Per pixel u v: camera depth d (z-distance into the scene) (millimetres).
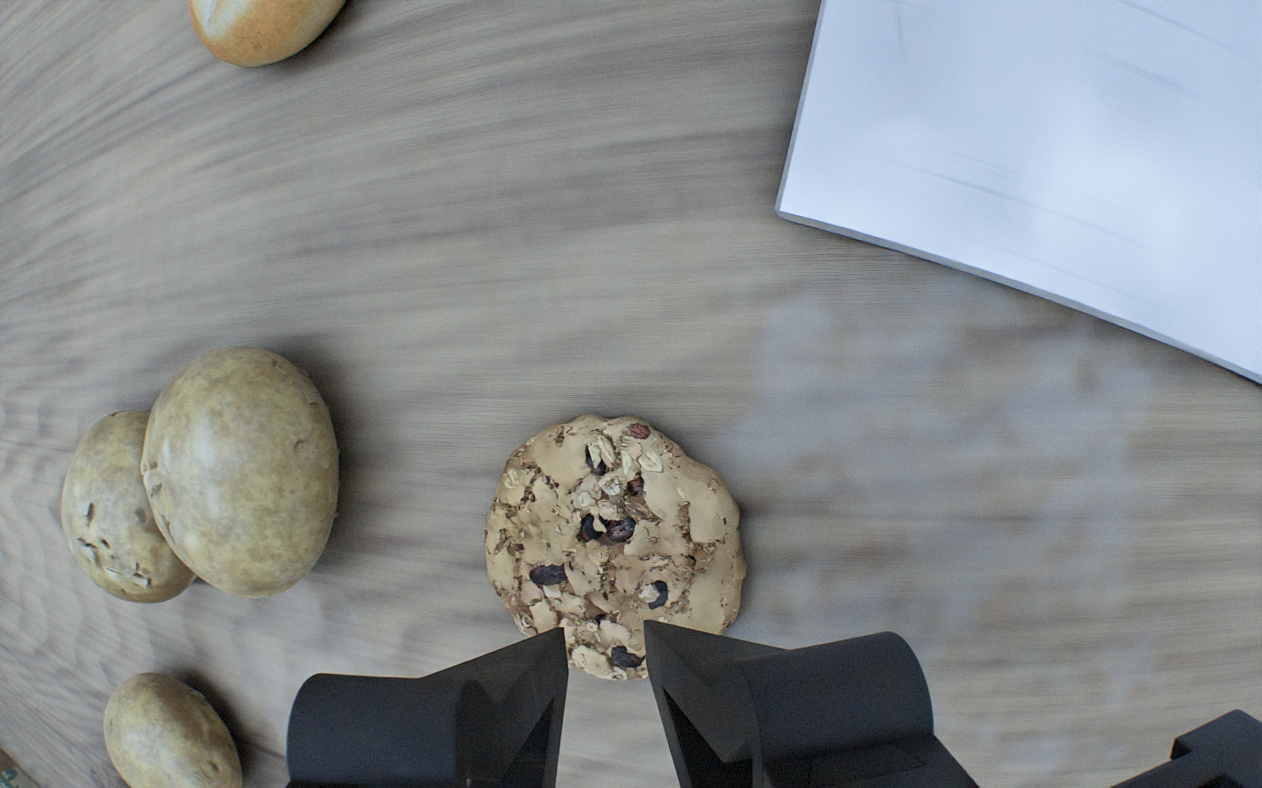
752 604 205
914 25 153
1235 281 134
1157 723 166
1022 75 146
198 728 270
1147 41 132
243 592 219
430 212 222
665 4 188
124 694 265
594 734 230
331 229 236
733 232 192
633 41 192
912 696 75
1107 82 138
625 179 199
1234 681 155
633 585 199
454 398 228
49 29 302
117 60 275
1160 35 130
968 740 188
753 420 197
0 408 363
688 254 197
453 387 227
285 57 218
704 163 191
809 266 186
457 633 242
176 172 263
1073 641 174
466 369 225
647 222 199
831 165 166
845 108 162
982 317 173
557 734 128
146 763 251
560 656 139
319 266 240
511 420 222
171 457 198
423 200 222
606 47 195
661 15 189
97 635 348
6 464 370
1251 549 151
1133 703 168
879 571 191
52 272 313
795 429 194
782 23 178
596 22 195
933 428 181
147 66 266
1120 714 170
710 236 194
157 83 264
